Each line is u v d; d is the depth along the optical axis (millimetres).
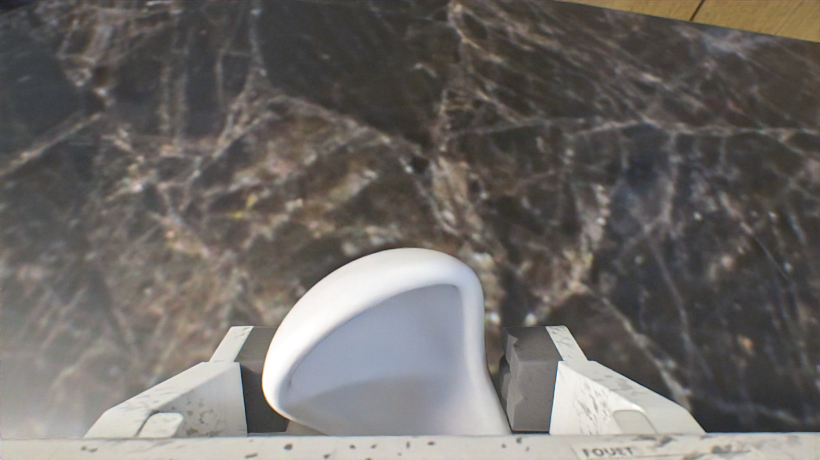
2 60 374
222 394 98
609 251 328
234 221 321
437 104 380
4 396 263
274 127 360
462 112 378
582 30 432
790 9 563
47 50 381
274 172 341
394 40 411
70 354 275
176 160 341
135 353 278
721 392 288
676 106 395
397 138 362
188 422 92
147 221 317
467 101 384
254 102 370
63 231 310
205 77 379
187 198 327
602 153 368
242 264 307
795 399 289
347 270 94
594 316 306
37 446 67
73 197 322
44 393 265
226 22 409
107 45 388
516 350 107
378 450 67
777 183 365
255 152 348
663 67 416
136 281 298
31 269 297
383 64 397
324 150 353
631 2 587
